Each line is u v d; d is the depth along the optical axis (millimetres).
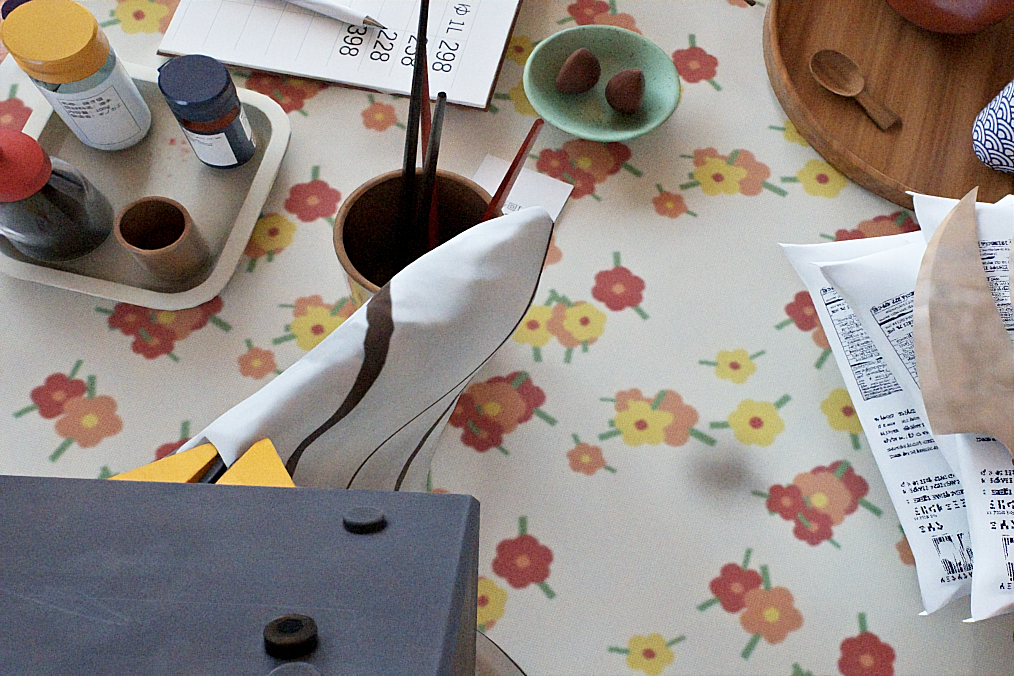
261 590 118
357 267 505
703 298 571
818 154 612
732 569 517
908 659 508
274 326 542
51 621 110
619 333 559
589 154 597
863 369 518
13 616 111
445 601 117
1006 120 563
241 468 184
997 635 517
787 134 615
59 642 107
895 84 626
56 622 110
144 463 510
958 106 624
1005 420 433
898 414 508
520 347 550
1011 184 607
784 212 595
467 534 135
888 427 509
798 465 540
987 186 605
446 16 597
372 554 128
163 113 579
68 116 522
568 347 553
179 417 520
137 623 111
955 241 467
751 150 608
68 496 142
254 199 549
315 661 104
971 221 470
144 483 147
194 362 531
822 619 512
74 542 129
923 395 444
